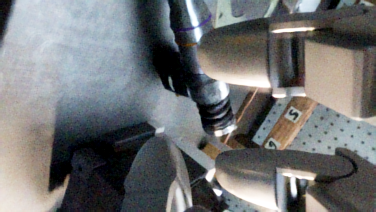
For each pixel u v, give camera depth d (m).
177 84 0.315
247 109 0.672
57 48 0.219
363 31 0.079
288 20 0.100
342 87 0.083
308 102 0.606
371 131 0.720
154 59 0.318
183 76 0.304
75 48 0.231
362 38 0.079
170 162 0.093
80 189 0.288
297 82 0.111
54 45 0.215
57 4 0.200
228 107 0.316
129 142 0.336
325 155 0.127
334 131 0.757
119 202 0.258
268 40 0.104
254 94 0.648
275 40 0.103
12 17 0.182
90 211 0.281
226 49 0.113
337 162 0.121
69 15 0.211
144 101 0.349
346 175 0.115
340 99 0.085
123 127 0.345
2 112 0.213
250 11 0.433
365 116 0.081
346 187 0.108
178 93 0.326
